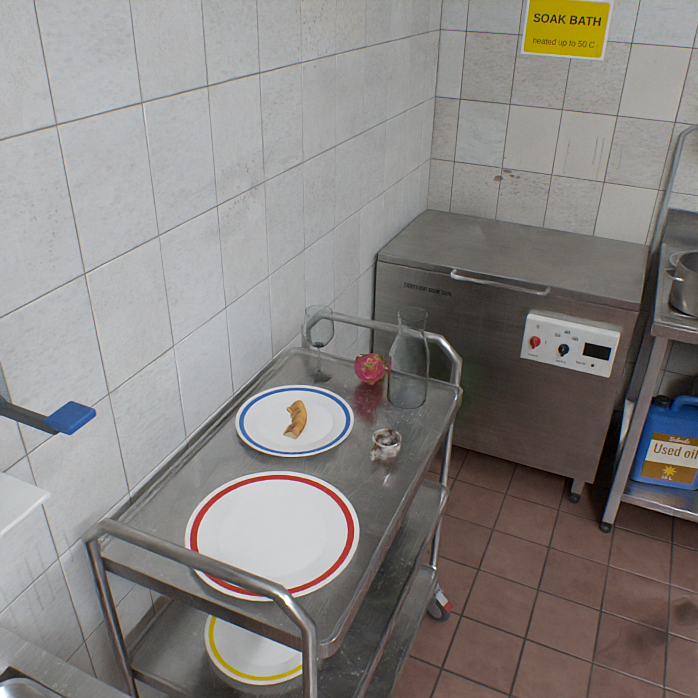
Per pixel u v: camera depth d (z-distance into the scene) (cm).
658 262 242.5
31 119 95.7
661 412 225.7
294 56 159.4
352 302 232.2
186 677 132.5
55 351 110.5
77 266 110.8
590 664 195.9
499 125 259.7
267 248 169.1
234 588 110.4
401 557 160.9
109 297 119.6
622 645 201.5
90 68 103.5
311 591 109.9
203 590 111.7
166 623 143.4
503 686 189.6
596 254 239.9
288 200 173.2
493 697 186.7
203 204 139.5
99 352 120.5
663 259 237.7
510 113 255.8
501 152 264.2
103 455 127.9
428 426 152.2
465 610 212.4
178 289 138.2
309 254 192.0
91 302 115.9
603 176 252.1
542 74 244.6
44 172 100.1
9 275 98.5
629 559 231.3
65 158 103.2
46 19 93.9
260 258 166.6
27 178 97.5
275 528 123.4
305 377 169.0
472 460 276.8
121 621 145.6
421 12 230.3
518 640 203.0
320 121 179.5
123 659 128.2
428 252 238.3
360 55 193.0
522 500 256.5
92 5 100.9
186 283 140.3
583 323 217.3
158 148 122.6
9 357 101.9
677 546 236.6
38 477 113.1
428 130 267.1
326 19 169.6
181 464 138.9
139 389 133.7
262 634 106.7
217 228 146.3
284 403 158.0
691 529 243.8
